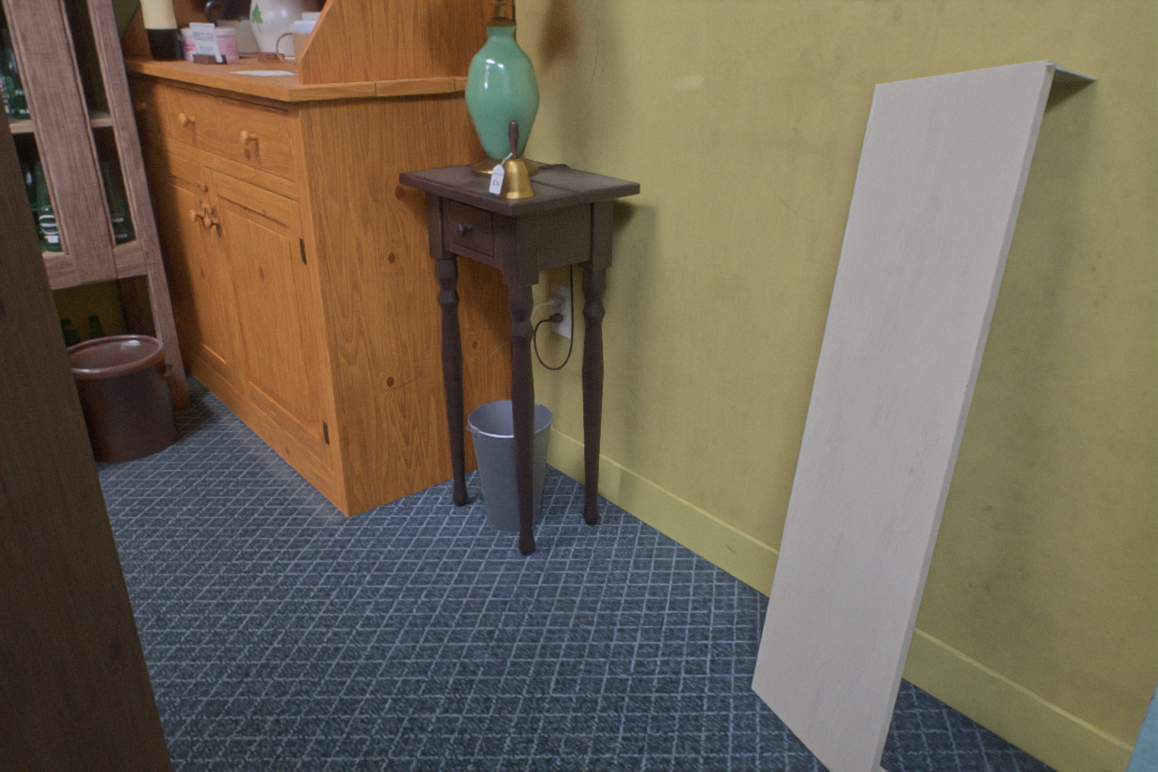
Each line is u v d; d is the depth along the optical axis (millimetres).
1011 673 1274
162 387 2103
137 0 2342
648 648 1481
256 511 1876
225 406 2365
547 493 1950
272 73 1744
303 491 1954
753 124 1373
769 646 1348
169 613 1562
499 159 1585
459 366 1761
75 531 659
